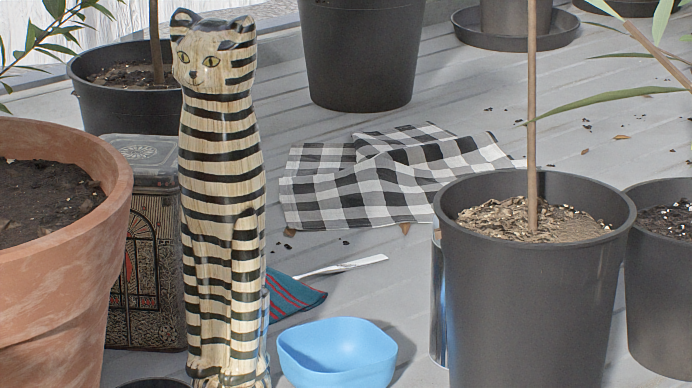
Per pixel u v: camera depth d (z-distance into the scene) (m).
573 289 1.078
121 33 3.027
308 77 2.084
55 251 0.889
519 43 2.321
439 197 1.138
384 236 1.638
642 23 2.507
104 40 2.969
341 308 1.473
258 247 1.224
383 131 1.970
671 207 1.385
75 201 1.005
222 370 1.262
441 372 1.341
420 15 2.030
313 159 1.866
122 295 1.359
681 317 1.294
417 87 2.161
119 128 1.561
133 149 1.366
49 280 0.896
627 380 1.327
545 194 1.196
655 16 0.605
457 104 2.085
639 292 1.318
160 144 1.379
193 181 1.201
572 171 1.832
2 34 2.802
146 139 1.392
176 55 1.181
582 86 2.167
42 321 0.907
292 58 2.295
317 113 2.047
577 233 1.130
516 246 1.053
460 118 2.027
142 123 1.551
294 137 1.951
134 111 1.542
